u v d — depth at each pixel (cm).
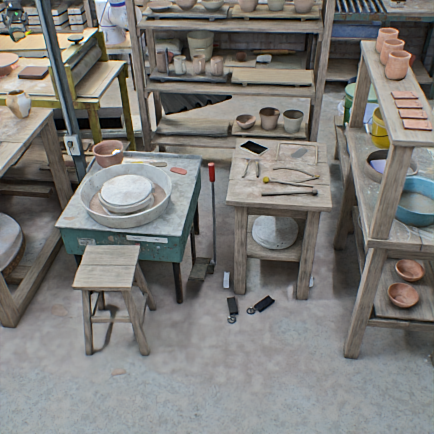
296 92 293.2
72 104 254.7
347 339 219.1
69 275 270.3
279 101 440.7
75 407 207.4
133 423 201.1
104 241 226.7
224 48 486.0
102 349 230.6
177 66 306.2
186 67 319.3
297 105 433.5
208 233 296.4
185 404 207.4
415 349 226.9
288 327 238.6
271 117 321.5
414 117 153.7
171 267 273.6
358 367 219.9
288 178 223.6
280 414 202.9
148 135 323.8
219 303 251.8
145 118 315.7
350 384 213.3
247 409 205.0
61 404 208.6
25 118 255.5
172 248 223.4
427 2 412.8
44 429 199.9
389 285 215.7
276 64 449.1
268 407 205.5
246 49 482.4
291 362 222.8
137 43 283.9
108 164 255.1
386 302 208.0
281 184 219.9
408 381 213.8
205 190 332.4
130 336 236.3
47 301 255.4
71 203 236.5
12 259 254.1
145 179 236.3
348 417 201.2
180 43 477.6
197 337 235.0
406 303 206.0
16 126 249.0
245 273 245.4
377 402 206.3
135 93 461.1
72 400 210.0
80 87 276.8
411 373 216.9
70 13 457.5
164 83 308.0
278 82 297.9
